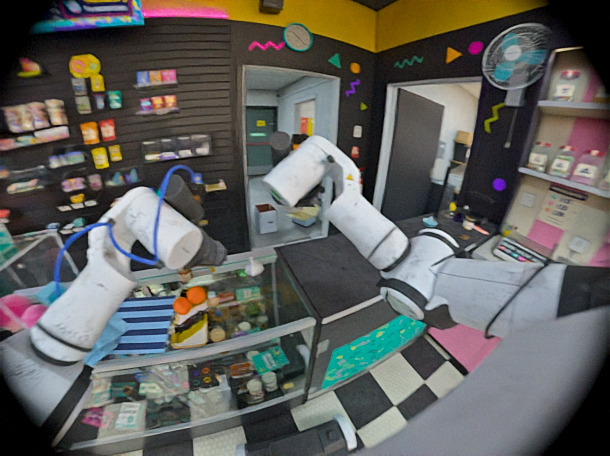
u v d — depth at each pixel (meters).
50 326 0.120
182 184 0.230
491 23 0.778
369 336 0.758
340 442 0.638
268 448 0.605
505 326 0.131
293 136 0.433
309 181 0.305
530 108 0.772
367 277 0.680
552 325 0.052
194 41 1.198
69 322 0.132
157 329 0.430
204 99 1.476
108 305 0.169
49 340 0.115
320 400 0.975
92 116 1.090
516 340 0.059
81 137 1.109
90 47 0.857
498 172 1.079
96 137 1.149
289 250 0.822
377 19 1.627
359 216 0.285
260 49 1.446
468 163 1.284
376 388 1.024
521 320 0.116
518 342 0.057
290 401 0.827
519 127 0.868
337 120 2.072
